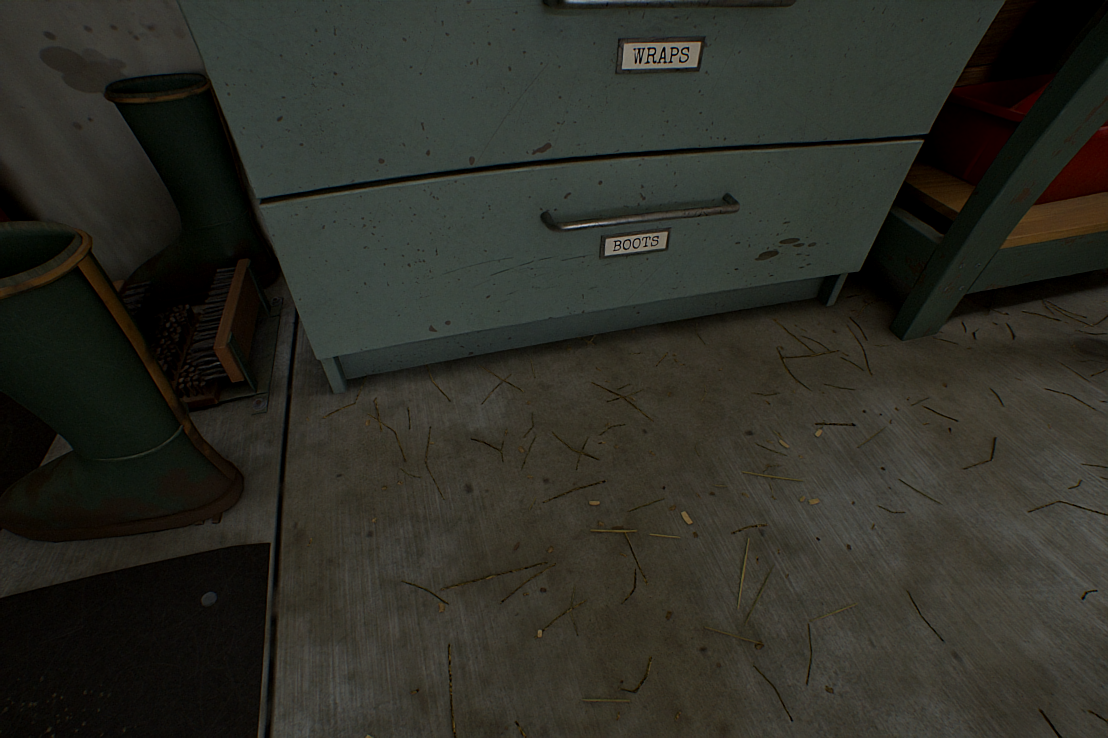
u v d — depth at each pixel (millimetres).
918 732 471
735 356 849
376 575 586
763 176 679
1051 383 811
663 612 558
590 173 615
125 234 935
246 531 620
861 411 765
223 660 506
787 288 929
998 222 720
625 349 858
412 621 550
